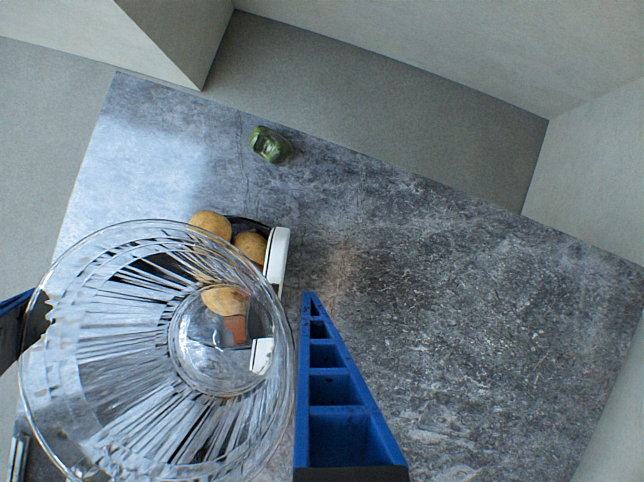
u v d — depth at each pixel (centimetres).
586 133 104.7
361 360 55.8
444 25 99.8
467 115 132.1
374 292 55.5
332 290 55.6
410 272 55.5
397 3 97.4
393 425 56.1
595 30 77.0
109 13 79.3
